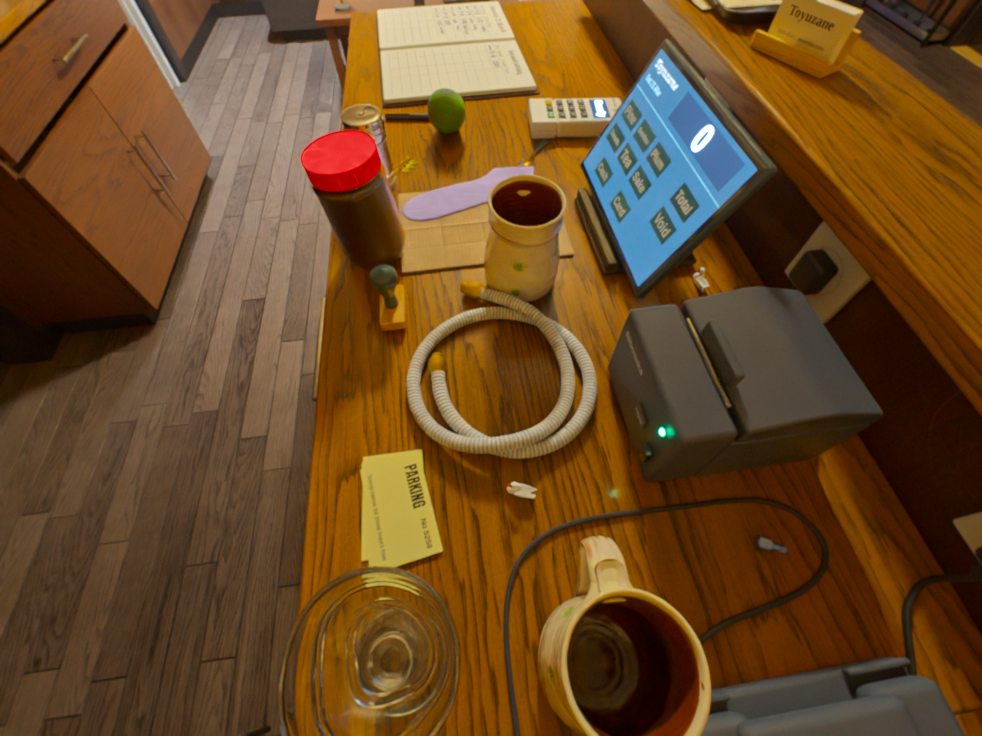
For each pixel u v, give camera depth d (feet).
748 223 1.964
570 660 1.155
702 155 1.551
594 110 2.483
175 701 3.464
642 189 1.797
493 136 2.518
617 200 1.930
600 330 1.768
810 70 1.664
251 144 7.645
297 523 4.208
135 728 3.370
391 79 2.793
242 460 4.546
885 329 1.387
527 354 1.705
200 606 3.826
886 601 1.246
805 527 1.357
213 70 9.132
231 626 3.745
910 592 1.244
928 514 1.319
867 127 1.475
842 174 1.332
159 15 8.180
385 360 1.691
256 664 3.599
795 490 1.419
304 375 5.102
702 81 1.604
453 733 1.091
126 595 3.870
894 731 0.923
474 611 1.236
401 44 3.036
